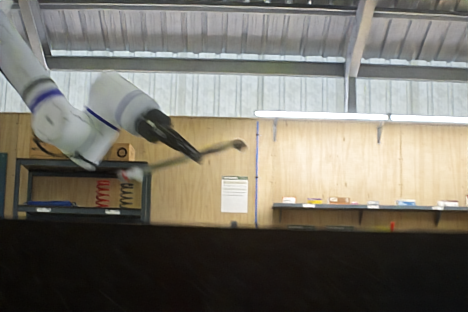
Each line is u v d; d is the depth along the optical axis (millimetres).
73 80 8937
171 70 8902
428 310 1667
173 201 8454
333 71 8998
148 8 8237
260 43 8843
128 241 1681
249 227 1691
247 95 8941
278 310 1662
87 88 8950
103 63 8969
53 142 2055
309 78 8985
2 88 8928
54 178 8474
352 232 1692
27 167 8230
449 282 1677
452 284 1677
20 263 1669
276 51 8966
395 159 8570
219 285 1292
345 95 8792
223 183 8491
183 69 8972
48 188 8455
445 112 8947
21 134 8549
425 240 1692
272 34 8704
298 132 8602
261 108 8943
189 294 1665
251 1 8222
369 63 8956
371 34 8656
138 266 1673
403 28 8547
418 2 8161
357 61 8486
